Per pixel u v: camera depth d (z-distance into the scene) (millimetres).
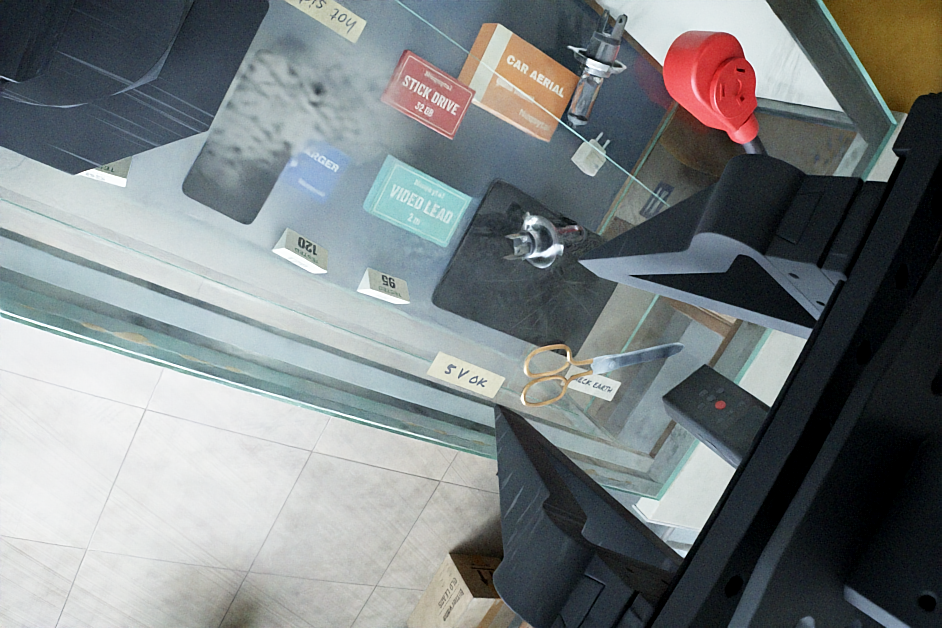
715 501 834
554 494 133
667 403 660
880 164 694
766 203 114
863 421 75
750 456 102
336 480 1710
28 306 357
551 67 801
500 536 2134
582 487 159
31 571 1398
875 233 99
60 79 255
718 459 790
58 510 1371
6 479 1285
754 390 761
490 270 707
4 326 1164
